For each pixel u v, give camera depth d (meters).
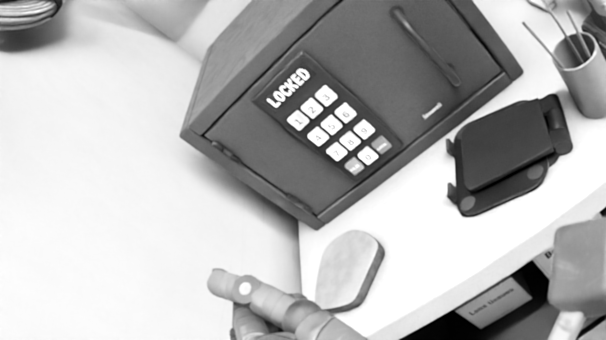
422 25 0.448
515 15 0.549
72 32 0.569
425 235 0.474
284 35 0.451
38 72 0.475
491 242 0.403
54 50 0.519
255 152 0.542
